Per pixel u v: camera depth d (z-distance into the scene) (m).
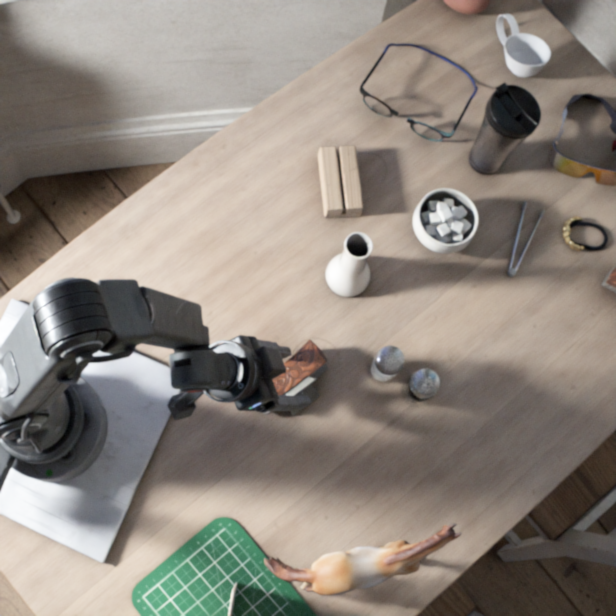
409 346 1.169
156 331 0.783
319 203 1.189
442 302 1.182
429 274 1.187
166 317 0.805
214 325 1.151
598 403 1.181
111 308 0.730
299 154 1.197
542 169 1.227
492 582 1.885
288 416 1.142
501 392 1.171
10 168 1.833
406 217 1.196
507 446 1.161
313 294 1.169
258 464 1.129
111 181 1.949
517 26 1.206
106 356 0.726
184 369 0.873
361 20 1.487
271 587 1.105
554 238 1.212
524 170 1.224
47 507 1.086
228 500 1.119
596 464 1.473
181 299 0.842
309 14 1.452
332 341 1.161
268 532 1.118
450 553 1.133
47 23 1.363
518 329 1.186
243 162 1.189
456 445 1.155
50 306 0.691
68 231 1.921
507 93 1.065
